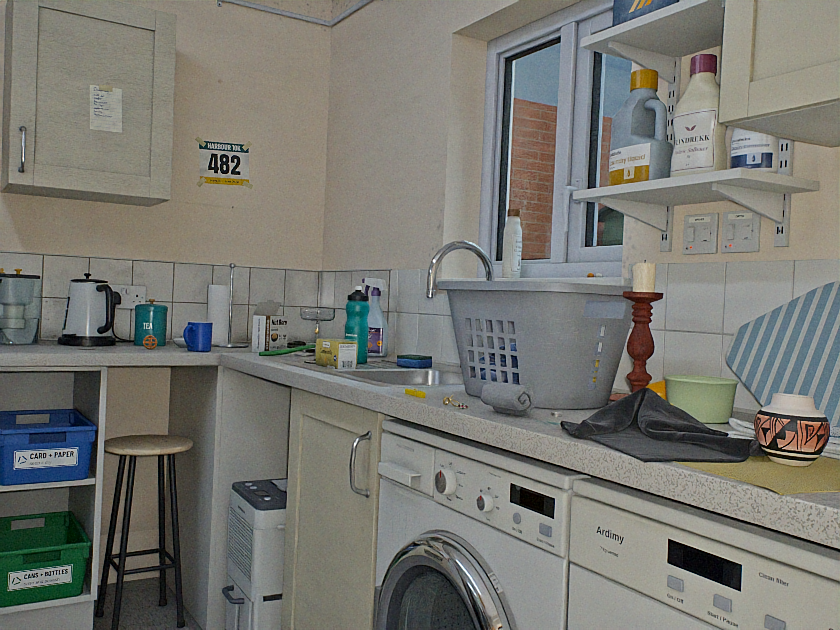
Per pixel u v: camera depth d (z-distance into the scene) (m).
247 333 3.282
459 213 2.661
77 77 2.654
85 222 2.963
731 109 1.324
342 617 1.894
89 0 2.659
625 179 1.719
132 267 3.045
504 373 1.719
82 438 2.448
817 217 1.524
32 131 2.584
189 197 3.152
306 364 2.366
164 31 2.783
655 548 1.085
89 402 2.633
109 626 2.663
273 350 2.785
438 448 1.575
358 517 1.841
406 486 1.664
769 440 1.058
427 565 1.502
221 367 2.627
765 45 1.284
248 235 3.278
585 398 1.551
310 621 2.047
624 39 1.702
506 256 2.412
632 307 1.490
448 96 2.632
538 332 1.511
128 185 2.737
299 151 3.380
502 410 1.453
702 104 1.572
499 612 1.345
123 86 2.727
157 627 2.668
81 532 2.560
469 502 1.456
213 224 3.204
